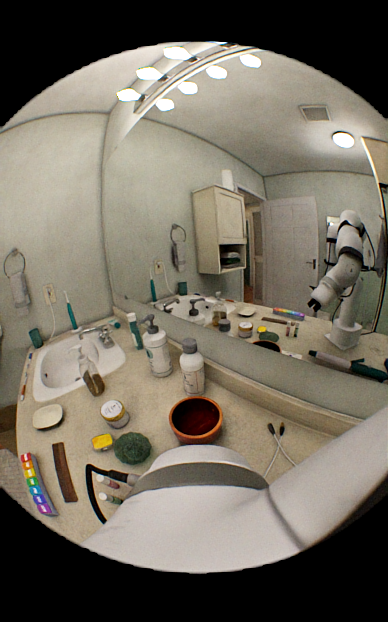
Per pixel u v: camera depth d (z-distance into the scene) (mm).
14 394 512
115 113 448
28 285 604
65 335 782
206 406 338
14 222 431
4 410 389
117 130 476
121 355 590
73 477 138
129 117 376
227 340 389
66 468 150
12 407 456
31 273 606
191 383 384
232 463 55
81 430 270
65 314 811
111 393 412
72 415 307
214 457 76
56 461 155
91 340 718
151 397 407
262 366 334
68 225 708
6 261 458
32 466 92
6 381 476
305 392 267
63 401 347
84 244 816
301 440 229
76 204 699
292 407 277
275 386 320
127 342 702
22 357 596
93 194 753
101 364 532
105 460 210
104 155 652
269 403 322
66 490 94
